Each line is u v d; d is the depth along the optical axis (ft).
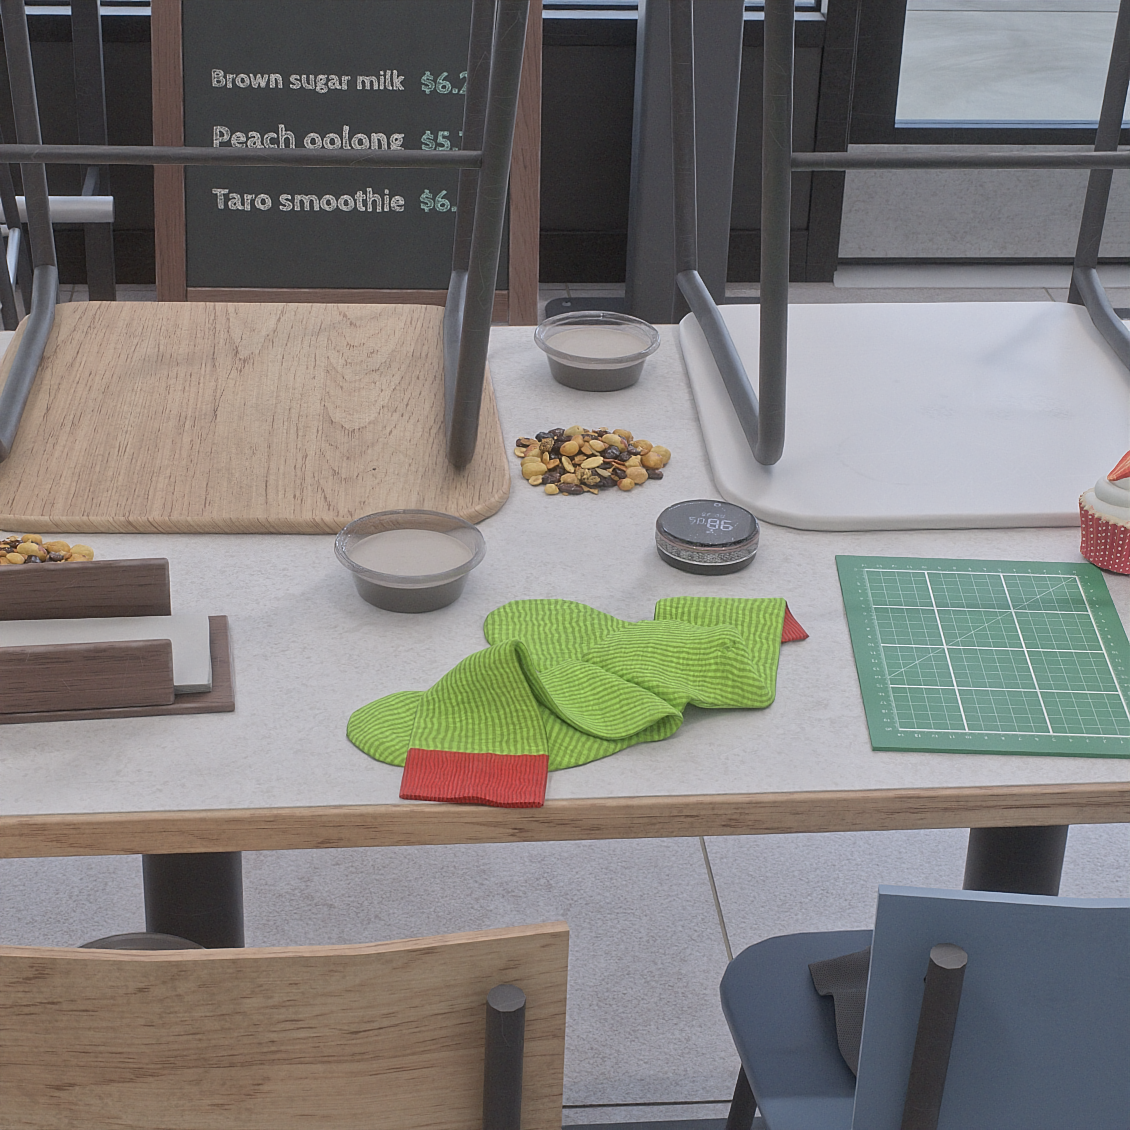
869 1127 4.252
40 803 4.439
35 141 6.319
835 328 6.461
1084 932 4.032
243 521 5.378
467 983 3.911
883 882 8.524
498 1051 3.882
